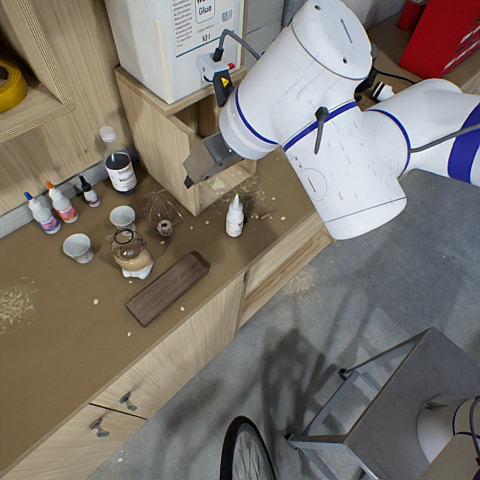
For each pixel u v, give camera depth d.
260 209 0.935
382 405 0.817
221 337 1.313
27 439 0.628
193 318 0.866
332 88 0.345
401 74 1.313
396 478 0.742
